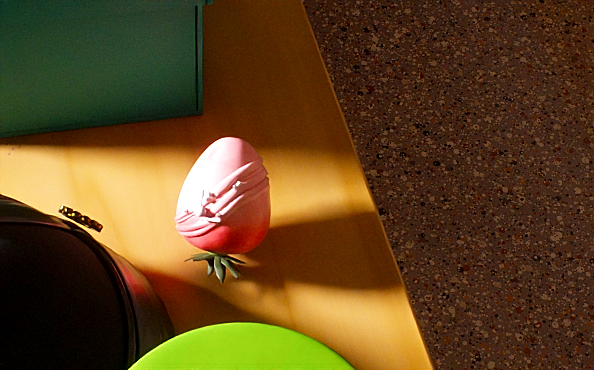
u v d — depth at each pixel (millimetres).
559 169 1713
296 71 599
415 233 1635
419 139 1725
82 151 563
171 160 563
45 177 553
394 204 1659
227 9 619
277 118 582
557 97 1787
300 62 602
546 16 1877
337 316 524
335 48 1810
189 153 566
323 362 320
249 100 587
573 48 1844
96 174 556
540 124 1756
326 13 1848
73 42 517
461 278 1601
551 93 1791
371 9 1859
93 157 561
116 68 537
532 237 1645
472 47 1830
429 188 1678
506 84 1794
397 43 1824
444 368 1525
